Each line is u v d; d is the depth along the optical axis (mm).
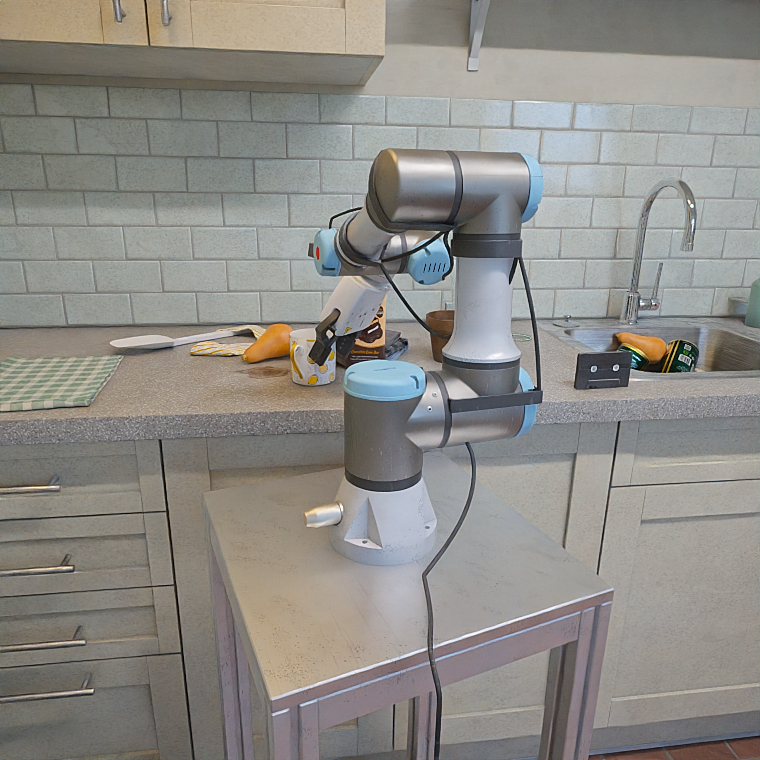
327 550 688
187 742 1148
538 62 1411
